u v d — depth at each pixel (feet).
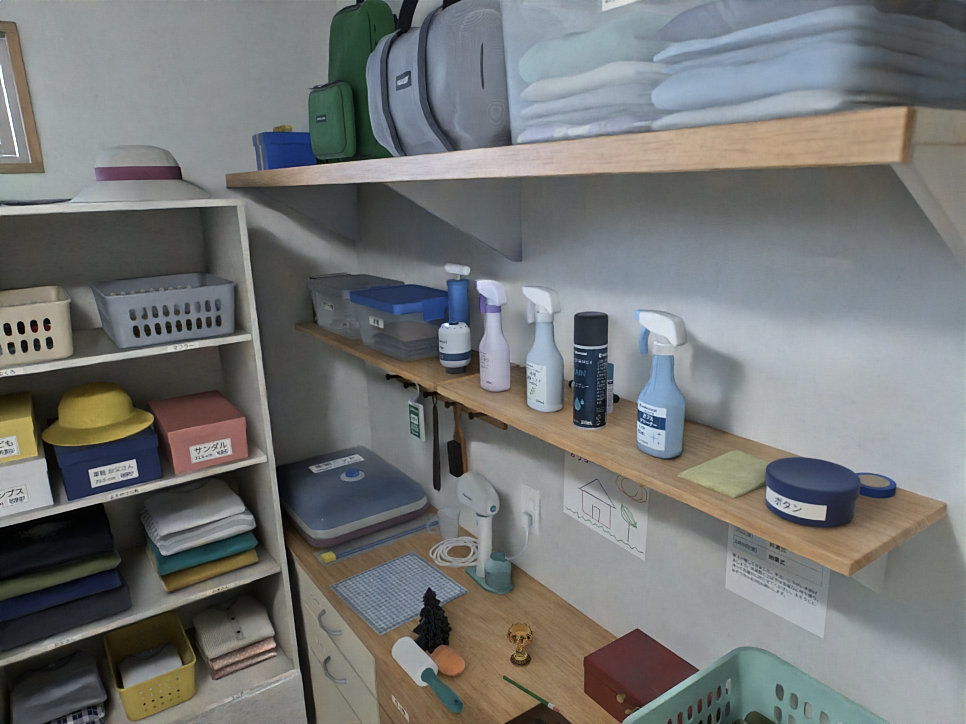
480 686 4.447
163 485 5.509
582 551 5.060
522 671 4.572
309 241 7.119
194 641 6.958
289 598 6.331
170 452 5.643
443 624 4.807
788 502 2.767
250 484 6.664
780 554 3.636
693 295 3.811
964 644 2.950
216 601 7.284
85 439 5.275
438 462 6.403
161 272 6.319
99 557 5.437
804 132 1.822
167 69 6.062
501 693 4.381
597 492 4.792
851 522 2.766
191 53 6.144
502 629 5.007
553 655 4.717
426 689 4.434
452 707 4.138
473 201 4.689
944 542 2.944
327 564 5.937
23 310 4.755
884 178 2.884
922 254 2.815
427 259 6.189
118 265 6.106
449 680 4.509
